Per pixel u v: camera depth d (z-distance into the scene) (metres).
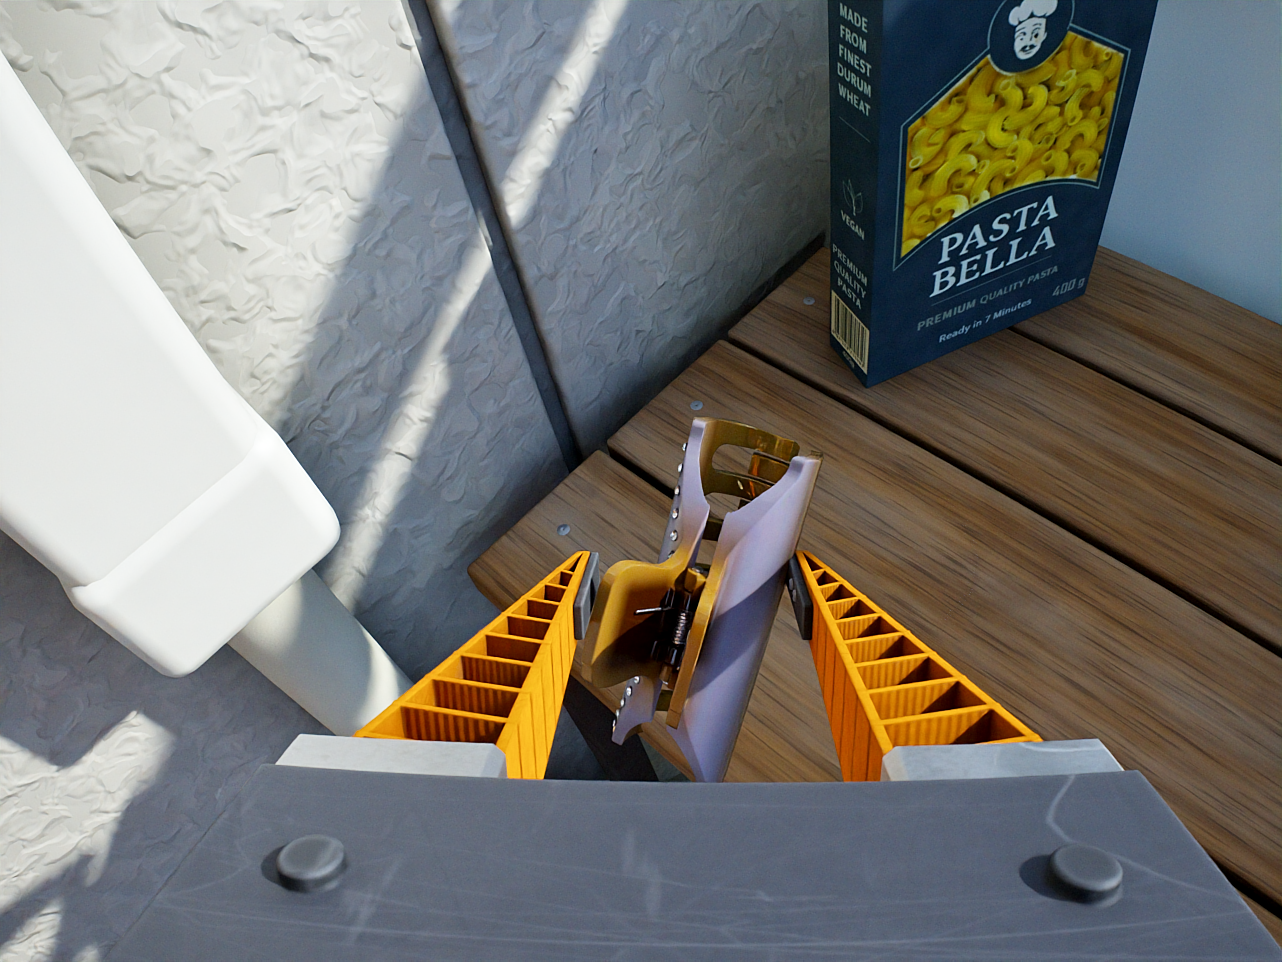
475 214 0.333
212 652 0.261
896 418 0.391
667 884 0.068
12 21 0.185
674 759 0.318
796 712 0.316
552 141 0.340
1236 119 0.372
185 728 0.347
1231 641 0.298
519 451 0.423
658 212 0.409
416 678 0.453
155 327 0.201
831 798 0.079
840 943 0.061
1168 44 0.373
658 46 0.354
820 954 0.060
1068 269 0.397
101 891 0.352
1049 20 0.285
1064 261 0.391
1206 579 0.315
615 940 0.062
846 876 0.068
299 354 0.304
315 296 0.297
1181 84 0.382
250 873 0.069
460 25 0.282
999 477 0.362
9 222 0.163
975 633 0.321
